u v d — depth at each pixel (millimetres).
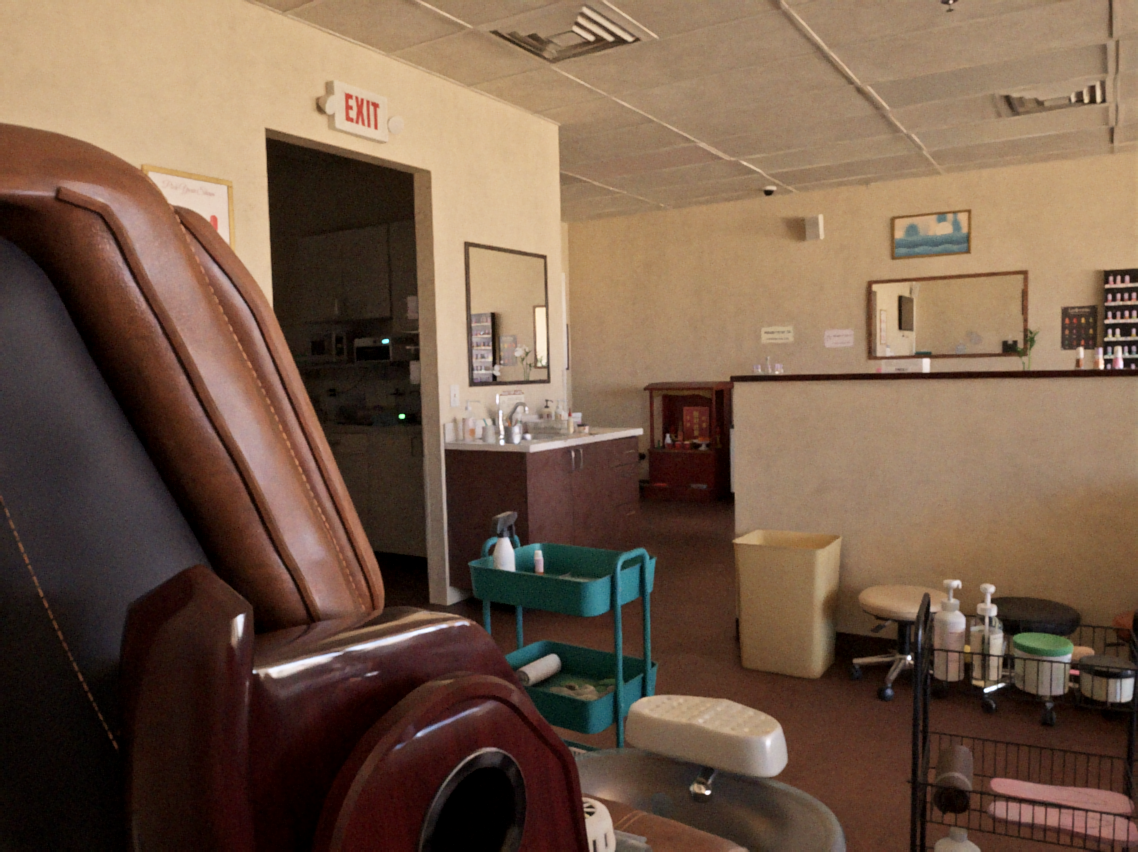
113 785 452
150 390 477
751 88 4728
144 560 466
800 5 3621
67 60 2844
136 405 484
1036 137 5864
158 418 485
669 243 8380
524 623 4205
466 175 4623
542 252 5244
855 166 6659
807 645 3336
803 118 5325
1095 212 6458
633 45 4044
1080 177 6492
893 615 3094
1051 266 6649
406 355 5827
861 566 3532
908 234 7191
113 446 457
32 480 422
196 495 505
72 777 438
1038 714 2933
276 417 540
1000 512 3233
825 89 4766
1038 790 1691
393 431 5330
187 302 489
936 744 2733
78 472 439
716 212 8096
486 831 526
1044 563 3165
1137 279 6343
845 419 3520
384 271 5653
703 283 8224
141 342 468
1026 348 6671
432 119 4386
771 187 7347
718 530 6462
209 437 495
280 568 533
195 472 498
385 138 4039
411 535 5352
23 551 419
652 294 8522
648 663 2167
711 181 7092
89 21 2902
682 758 1574
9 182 415
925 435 3357
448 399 4540
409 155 4251
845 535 3557
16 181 418
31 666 423
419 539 5319
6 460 413
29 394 422
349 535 637
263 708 421
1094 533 3070
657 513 7293
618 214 8542
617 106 5002
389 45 3970
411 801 451
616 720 2070
